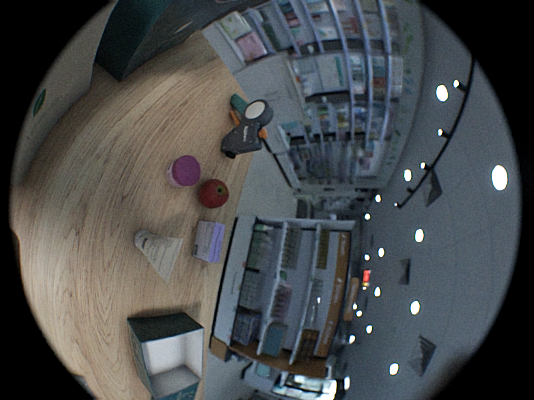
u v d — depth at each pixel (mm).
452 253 638
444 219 886
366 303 3639
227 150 366
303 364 861
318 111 1766
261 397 1792
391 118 1354
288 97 1425
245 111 349
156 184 223
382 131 1668
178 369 164
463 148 411
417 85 761
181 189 277
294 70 1156
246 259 1465
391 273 2410
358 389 1009
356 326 3807
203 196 291
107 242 133
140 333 114
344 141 2363
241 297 1342
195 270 303
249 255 1501
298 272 1527
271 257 1572
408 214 1982
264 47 1119
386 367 838
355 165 2544
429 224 1245
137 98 149
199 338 211
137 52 70
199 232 309
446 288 568
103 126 108
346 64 1016
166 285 227
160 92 188
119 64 69
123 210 164
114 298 121
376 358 1348
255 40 910
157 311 193
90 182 106
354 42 703
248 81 1288
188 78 238
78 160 80
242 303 1298
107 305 103
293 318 1306
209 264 346
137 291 167
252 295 1313
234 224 1780
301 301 1365
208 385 909
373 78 975
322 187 4154
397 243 2391
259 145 342
